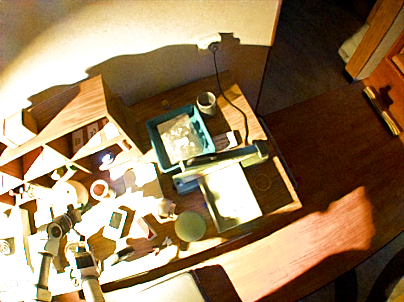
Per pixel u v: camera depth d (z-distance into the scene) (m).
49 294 0.491
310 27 2.344
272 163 0.984
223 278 1.474
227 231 0.890
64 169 1.020
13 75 0.697
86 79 0.898
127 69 0.950
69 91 0.729
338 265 1.432
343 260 1.441
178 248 0.875
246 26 0.976
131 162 1.027
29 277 0.783
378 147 1.750
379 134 1.796
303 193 1.662
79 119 0.680
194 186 0.905
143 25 0.787
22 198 0.974
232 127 1.061
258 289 1.426
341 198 1.620
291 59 2.160
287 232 1.563
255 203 0.846
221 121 1.077
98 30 0.724
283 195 0.928
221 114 1.091
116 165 1.017
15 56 0.639
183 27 0.866
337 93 1.980
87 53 0.789
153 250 0.863
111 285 1.482
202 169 0.928
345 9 2.489
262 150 0.904
